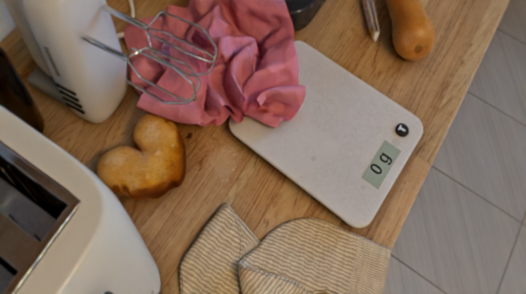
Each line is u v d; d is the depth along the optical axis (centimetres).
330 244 57.4
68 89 58.3
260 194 60.6
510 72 184.5
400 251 152.3
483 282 148.5
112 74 60.4
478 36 72.8
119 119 65.0
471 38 72.6
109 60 58.6
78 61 53.9
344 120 63.6
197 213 59.3
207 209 59.5
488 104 177.9
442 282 148.3
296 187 61.1
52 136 63.6
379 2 75.4
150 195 57.1
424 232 155.3
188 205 59.7
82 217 38.4
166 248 57.2
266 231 58.4
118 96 64.0
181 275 55.1
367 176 60.0
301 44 69.1
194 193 60.4
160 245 57.4
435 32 73.0
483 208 159.4
